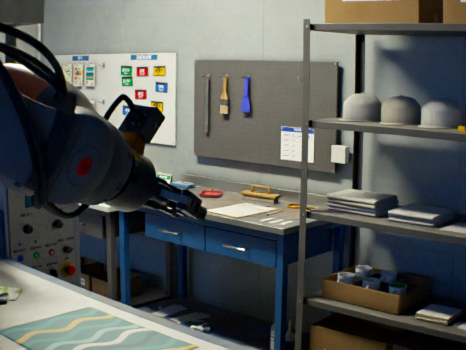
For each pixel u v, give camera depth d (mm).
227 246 3487
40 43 590
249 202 3874
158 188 902
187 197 903
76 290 2101
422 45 3330
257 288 4164
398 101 3081
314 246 3560
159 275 4728
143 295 4537
